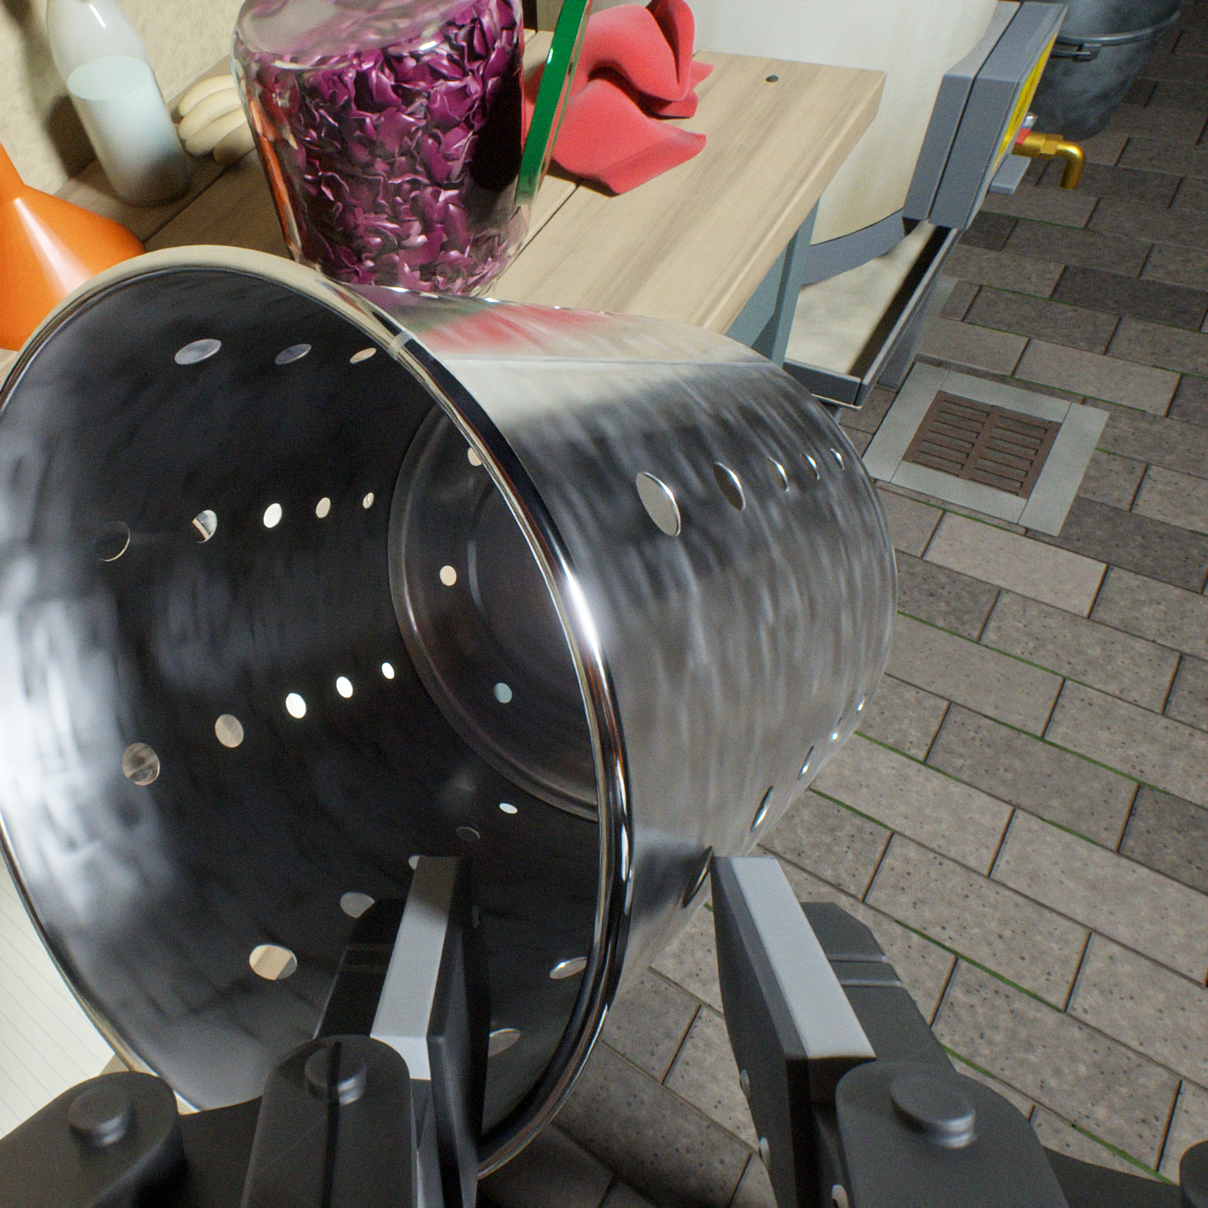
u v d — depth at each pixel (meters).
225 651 0.202
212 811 0.183
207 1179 0.075
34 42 0.743
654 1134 1.021
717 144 0.638
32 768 0.165
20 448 0.152
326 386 0.193
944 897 1.097
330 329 0.167
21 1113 0.363
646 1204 0.987
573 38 0.409
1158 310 1.534
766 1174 0.980
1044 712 1.196
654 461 0.111
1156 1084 0.956
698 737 0.099
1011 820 1.132
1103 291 1.582
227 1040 0.143
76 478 0.165
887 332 1.083
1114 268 1.607
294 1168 0.068
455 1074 0.086
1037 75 0.965
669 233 0.593
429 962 0.094
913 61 0.888
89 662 0.178
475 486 0.232
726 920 0.101
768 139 0.629
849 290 1.136
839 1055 0.074
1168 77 1.870
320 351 0.177
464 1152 0.087
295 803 0.195
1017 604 1.290
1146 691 1.185
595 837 0.205
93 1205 0.067
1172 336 1.497
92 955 0.151
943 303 1.635
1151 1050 0.973
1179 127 1.778
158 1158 0.072
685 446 0.120
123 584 0.183
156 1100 0.077
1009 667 1.240
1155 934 1.031
